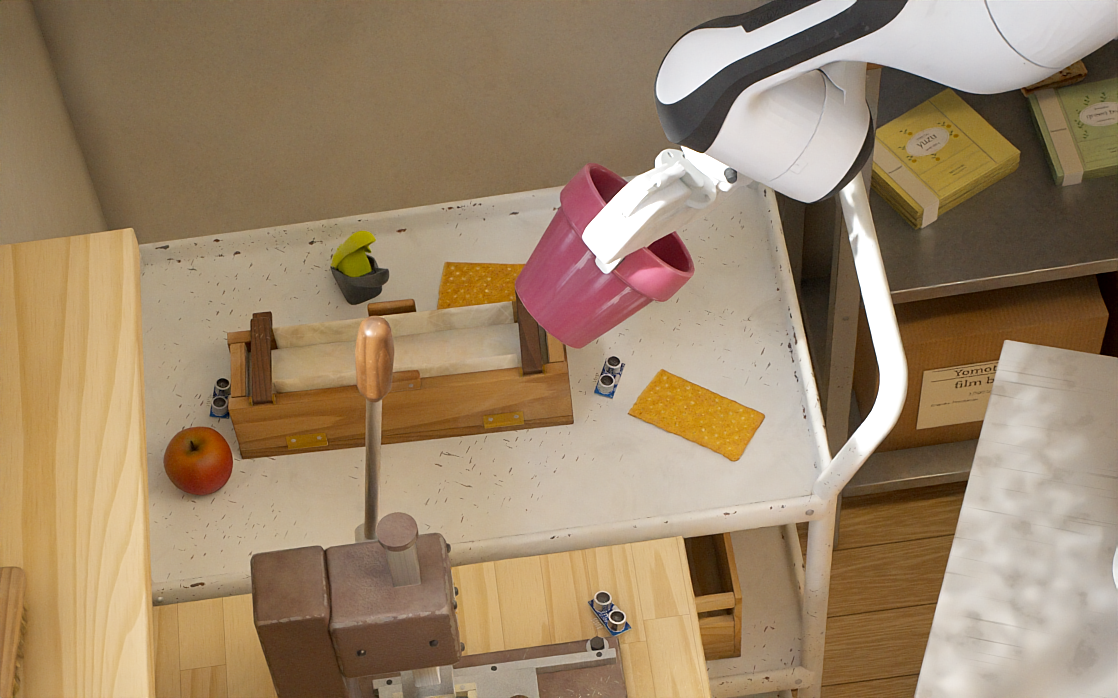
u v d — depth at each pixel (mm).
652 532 2225
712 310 2368
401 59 2804
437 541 1807
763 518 2223
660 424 2297
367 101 2857
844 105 1836
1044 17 1599
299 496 2302
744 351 2337
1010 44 1631
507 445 2308
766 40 1746
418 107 2873
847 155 1841
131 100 2822
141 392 1653
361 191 2988
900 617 3067
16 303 1696
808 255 3177
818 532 2258
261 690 2095
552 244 2118
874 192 2765
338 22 2747
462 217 2458
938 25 1653
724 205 2438
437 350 2290
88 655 1532
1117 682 2057
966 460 3015
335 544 2267
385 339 1632
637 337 2361
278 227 2455
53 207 2635
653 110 2915
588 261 2094
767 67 1744
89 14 2705
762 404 2301
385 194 2997
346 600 1787
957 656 2087
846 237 2597
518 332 2291
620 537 2227
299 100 2845
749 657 2525
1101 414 2205
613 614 2086
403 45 2786
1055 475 2175
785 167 1840
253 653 2116
